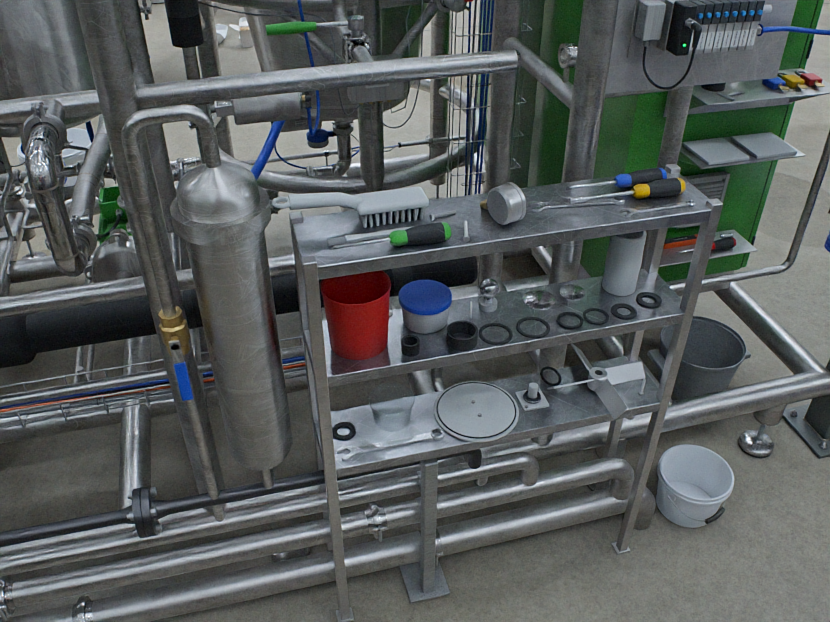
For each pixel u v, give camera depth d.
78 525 1.487
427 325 1.417
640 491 1.806
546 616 1.807
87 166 1.456
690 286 1.448
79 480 2.136
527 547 1.964
